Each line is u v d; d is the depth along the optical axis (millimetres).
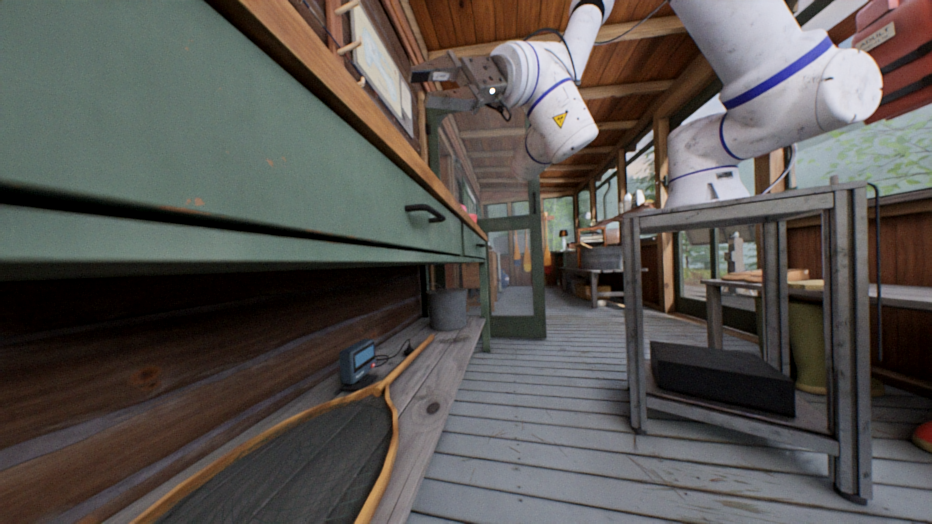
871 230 985
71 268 106
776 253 729
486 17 1638
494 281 2826
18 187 69
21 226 72
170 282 432
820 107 468
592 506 532
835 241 508
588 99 2377
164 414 418
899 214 878
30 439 305
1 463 287
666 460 639
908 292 728
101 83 84
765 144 566
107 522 333
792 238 1259
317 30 818
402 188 325
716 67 556
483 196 5498
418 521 517
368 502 323
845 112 458
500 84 379
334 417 508
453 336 1116
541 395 977
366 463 389
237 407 527
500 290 4293
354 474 391
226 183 120
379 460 407
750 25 481
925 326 867
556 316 2318
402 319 1350
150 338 407
